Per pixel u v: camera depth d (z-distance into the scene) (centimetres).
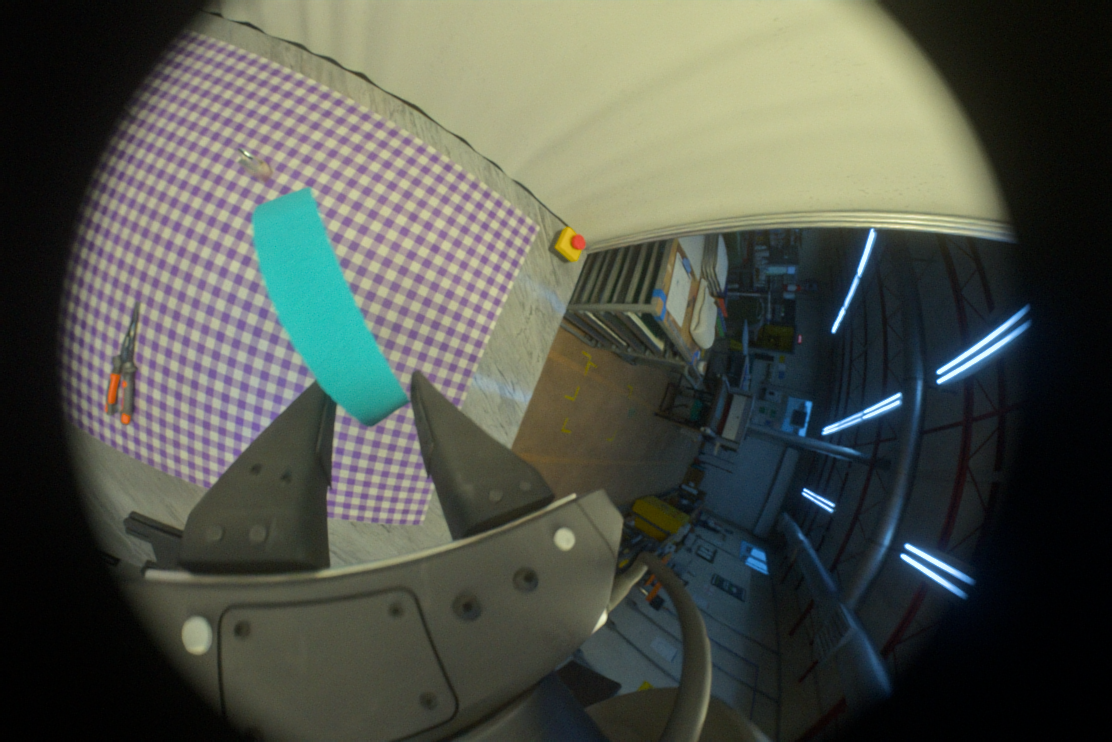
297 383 29.8
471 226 45.7
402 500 44.5
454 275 45.7
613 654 105.2
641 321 120.2
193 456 15.1
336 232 30.2
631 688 71.9
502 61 20.9
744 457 517.2
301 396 6.2
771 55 8.0
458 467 6.9
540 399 175.3
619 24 12.3
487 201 46.5
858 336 259.9
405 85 25.9
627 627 137.2
